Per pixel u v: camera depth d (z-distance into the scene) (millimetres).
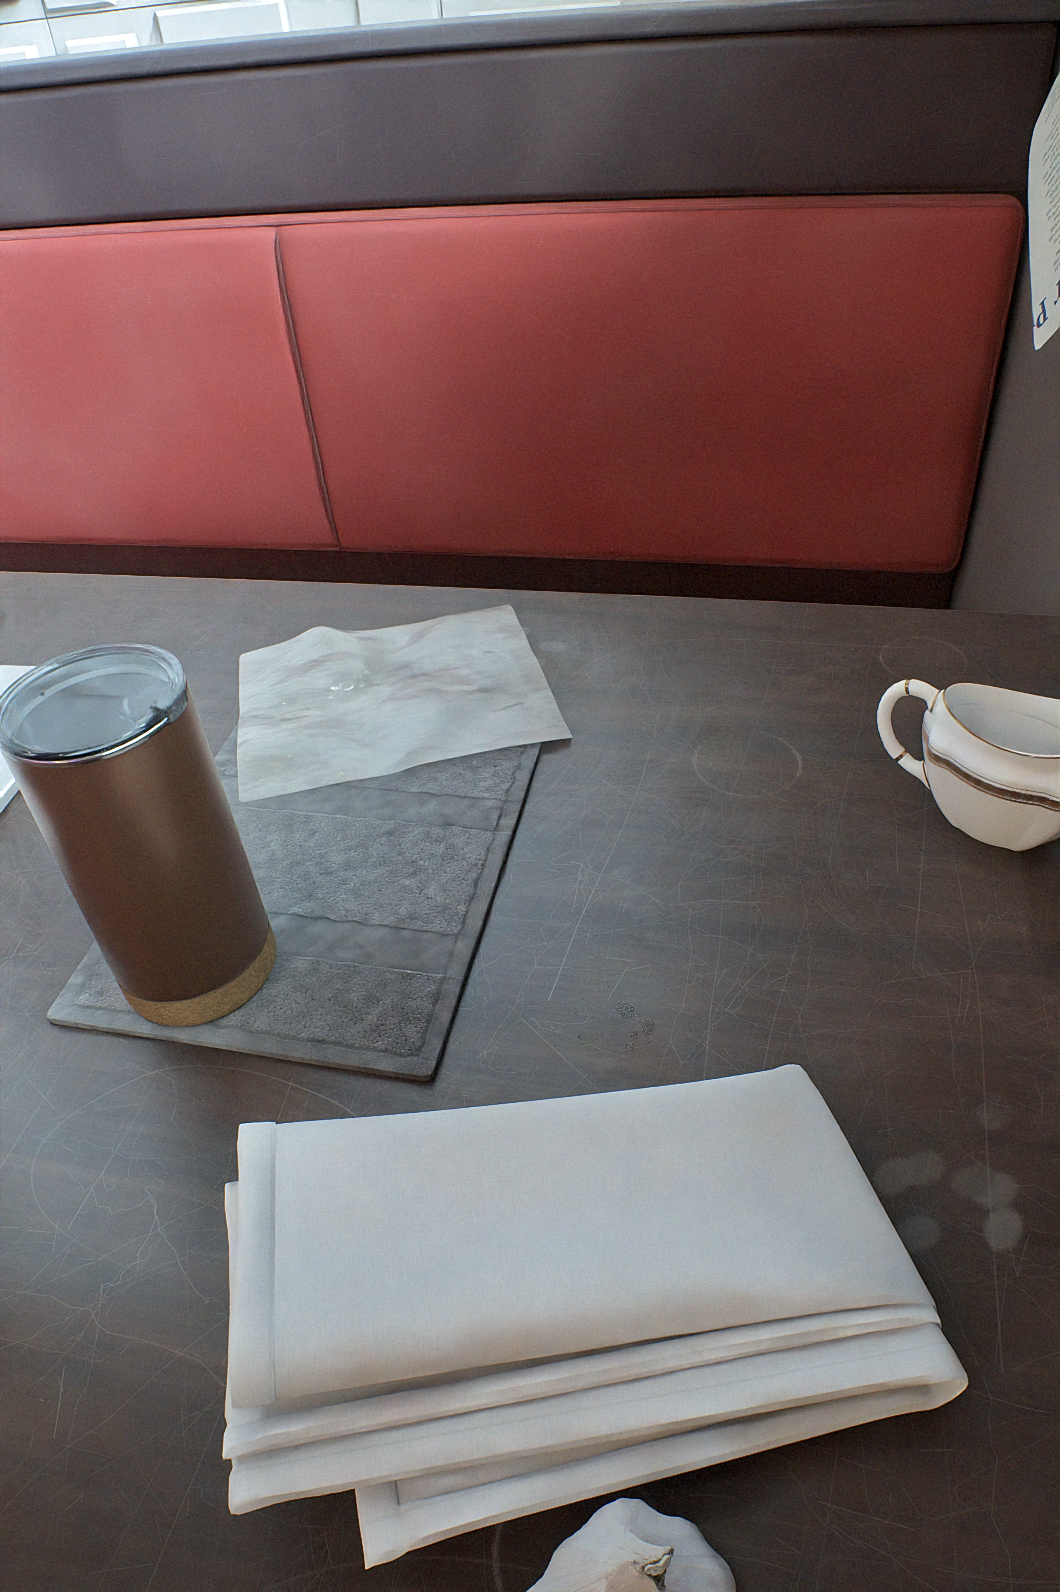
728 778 606
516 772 618
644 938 519
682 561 1225
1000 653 682
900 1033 465
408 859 568
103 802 398
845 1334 340
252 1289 319
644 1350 333
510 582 1342
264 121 1024
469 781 615
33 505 1344
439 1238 347
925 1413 347
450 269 1051
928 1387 344
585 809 595
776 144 950
